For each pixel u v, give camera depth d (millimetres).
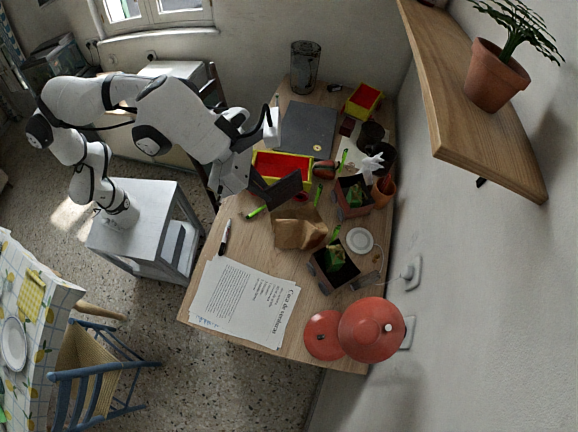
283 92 1215
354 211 825
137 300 1442
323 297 778
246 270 810
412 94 953
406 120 1000
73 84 377
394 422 413
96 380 695
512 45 183
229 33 1159
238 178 456
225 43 1223
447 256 479
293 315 752
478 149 232
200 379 1252
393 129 1123
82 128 442
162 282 1507
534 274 215
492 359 241
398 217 881
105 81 414
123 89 455
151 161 1809
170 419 1113
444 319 414
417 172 777
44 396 567
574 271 143
